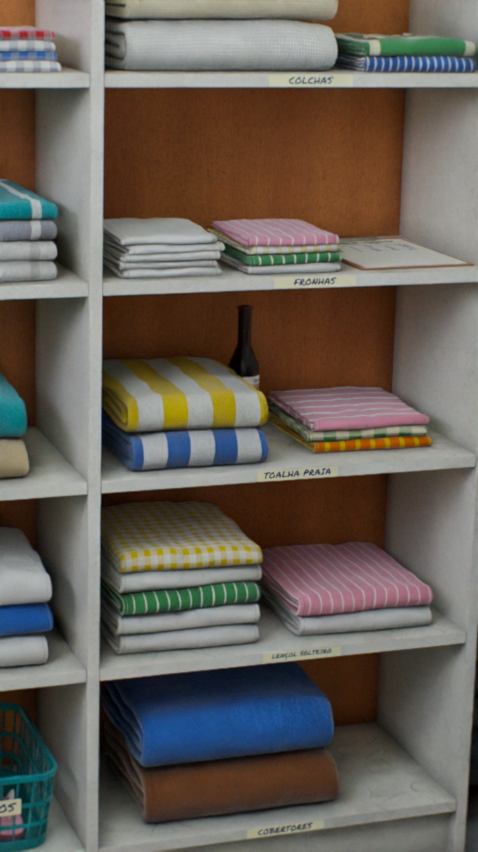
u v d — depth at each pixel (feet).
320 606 11.363
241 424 10.891
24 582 10.702
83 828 11.124
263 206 11.855
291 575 11.767
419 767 12.318
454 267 11.064
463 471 11.494
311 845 11.701
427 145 11.716
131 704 11.523
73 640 11.093
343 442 11.276
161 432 10.799
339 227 12.055
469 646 11.606
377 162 12.032
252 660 11.153
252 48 10.321
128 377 11.196
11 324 11.514
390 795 11.906
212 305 11.904
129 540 11.208
